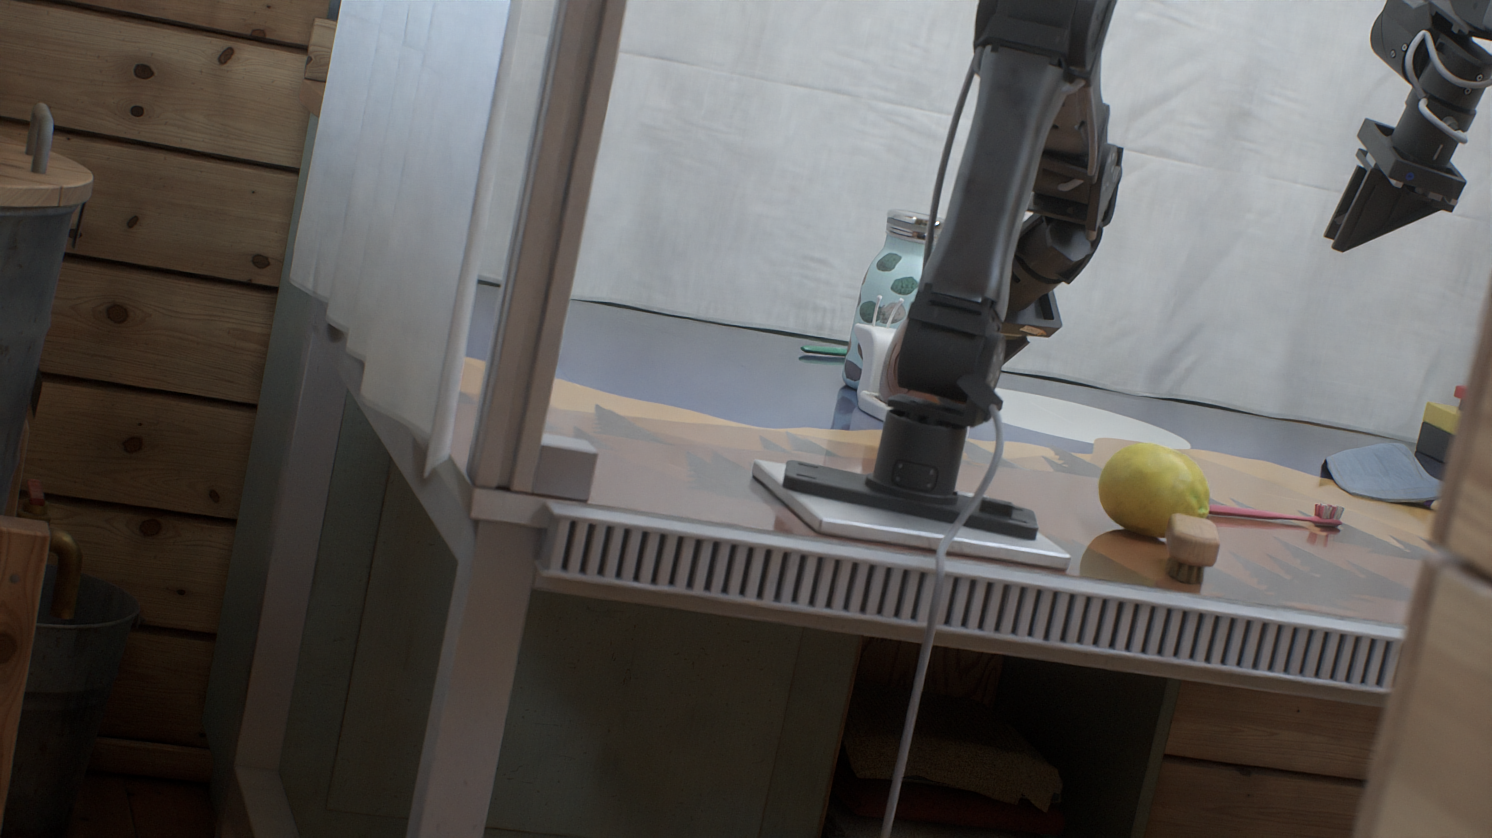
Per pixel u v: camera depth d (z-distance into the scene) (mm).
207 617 3659
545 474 2086
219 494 3629
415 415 2226
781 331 3231
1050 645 2177
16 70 3457
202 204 3548
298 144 3563
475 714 2119
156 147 3534
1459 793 1084
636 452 2325
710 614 3281
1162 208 3251
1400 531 2730
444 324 2197
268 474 3447
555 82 2026
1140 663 2244
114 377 3564
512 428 2080
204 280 3579
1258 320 3326
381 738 3210
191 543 3633
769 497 2257
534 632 3230
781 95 3123
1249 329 3330
